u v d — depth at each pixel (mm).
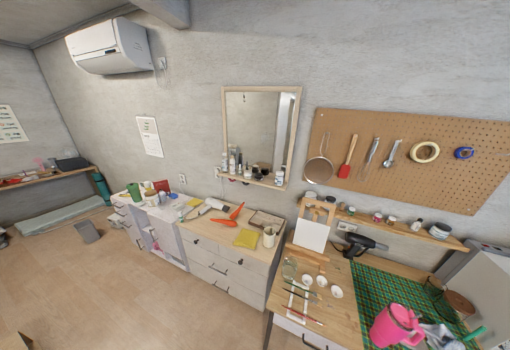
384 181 801
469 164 638
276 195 1139
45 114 1916
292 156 968
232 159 1059
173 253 1339
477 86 552
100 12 1056
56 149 2075
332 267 885
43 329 998
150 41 1035
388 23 582
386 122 700
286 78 806
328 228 845
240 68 877
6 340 802
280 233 1045
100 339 989
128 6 974
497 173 611
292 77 793
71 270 1400
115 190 2297
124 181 2049
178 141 1321
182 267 1464
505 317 523
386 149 756
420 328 481
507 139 561
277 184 969
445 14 515
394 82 646
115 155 1866
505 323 518
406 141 698
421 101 635
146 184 1514
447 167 673
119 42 905
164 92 1167
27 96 1751
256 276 951
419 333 482
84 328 1032
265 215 1214
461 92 576
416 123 658
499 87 530
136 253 1634
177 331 1070
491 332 550
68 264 1451
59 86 1769
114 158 1907
